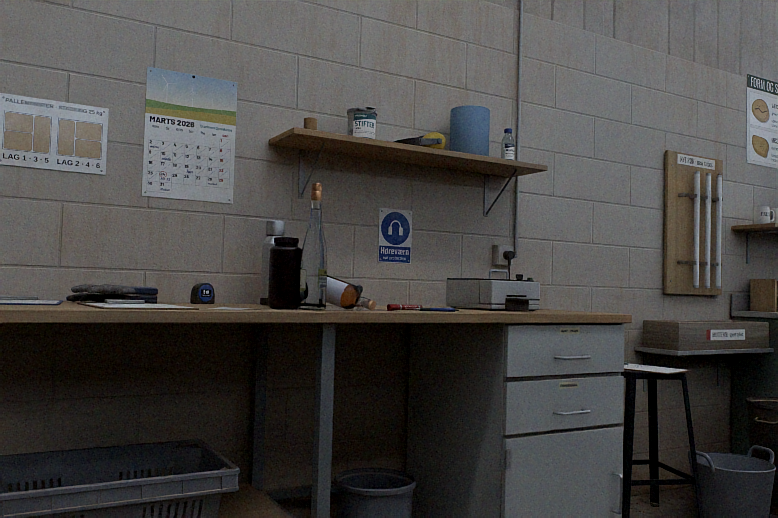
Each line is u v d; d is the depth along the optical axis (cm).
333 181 255.5
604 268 325.5
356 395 258.4
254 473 230.5
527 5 304.9
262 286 229.5
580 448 231.8
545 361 225.1
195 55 230.9
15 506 156.4
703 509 295.4
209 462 200.8
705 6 367.8
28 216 205.0
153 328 222.2
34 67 206.6
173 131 226.4
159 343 223.0
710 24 370.7
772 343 352.1
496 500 218.0
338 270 255.7
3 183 201.9
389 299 266.4
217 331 232.6
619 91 333.2
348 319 188.1
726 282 371.7
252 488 226.3
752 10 388.9
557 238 310.9
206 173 231.6
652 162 344.0
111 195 216.7
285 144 240.9
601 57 327.5
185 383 226.9
